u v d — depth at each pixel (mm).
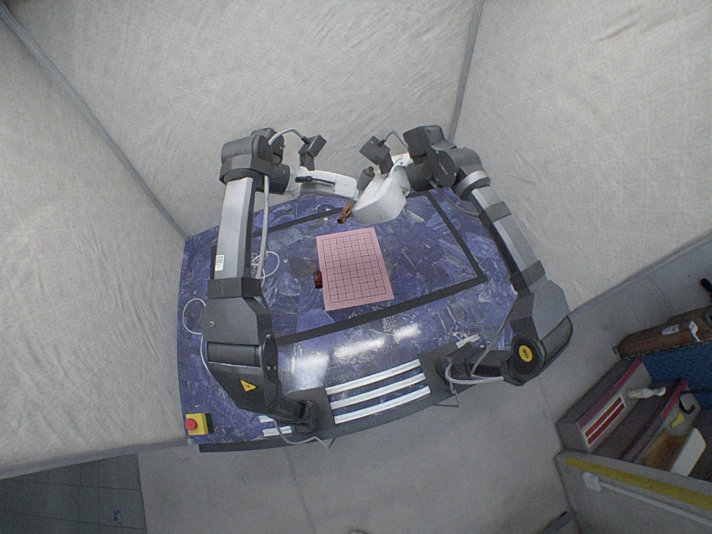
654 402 653
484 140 691
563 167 419
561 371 1176
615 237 327
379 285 762
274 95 564
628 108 204
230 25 331
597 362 1140
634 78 171
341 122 728
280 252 853
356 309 730
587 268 432
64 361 243
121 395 360
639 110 188
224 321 236
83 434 226
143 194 624
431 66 565
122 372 392
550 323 202
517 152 565
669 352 700
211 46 359
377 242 846
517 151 563
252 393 247
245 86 503
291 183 417
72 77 244
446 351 616
